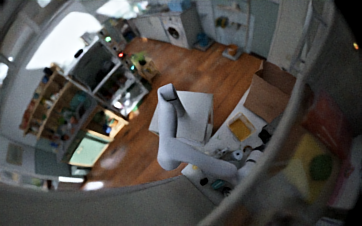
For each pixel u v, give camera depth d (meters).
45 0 0.746
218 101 1.792
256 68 1.744
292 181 0.140
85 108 1.567
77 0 0.796
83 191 0.150
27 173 0.964
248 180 0.181
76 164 1.803
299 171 0.135
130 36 3.611
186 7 1.673
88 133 1.678
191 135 0.860
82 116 1.537
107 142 2.095
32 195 0.068
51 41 0.923
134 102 2.285
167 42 2.877
